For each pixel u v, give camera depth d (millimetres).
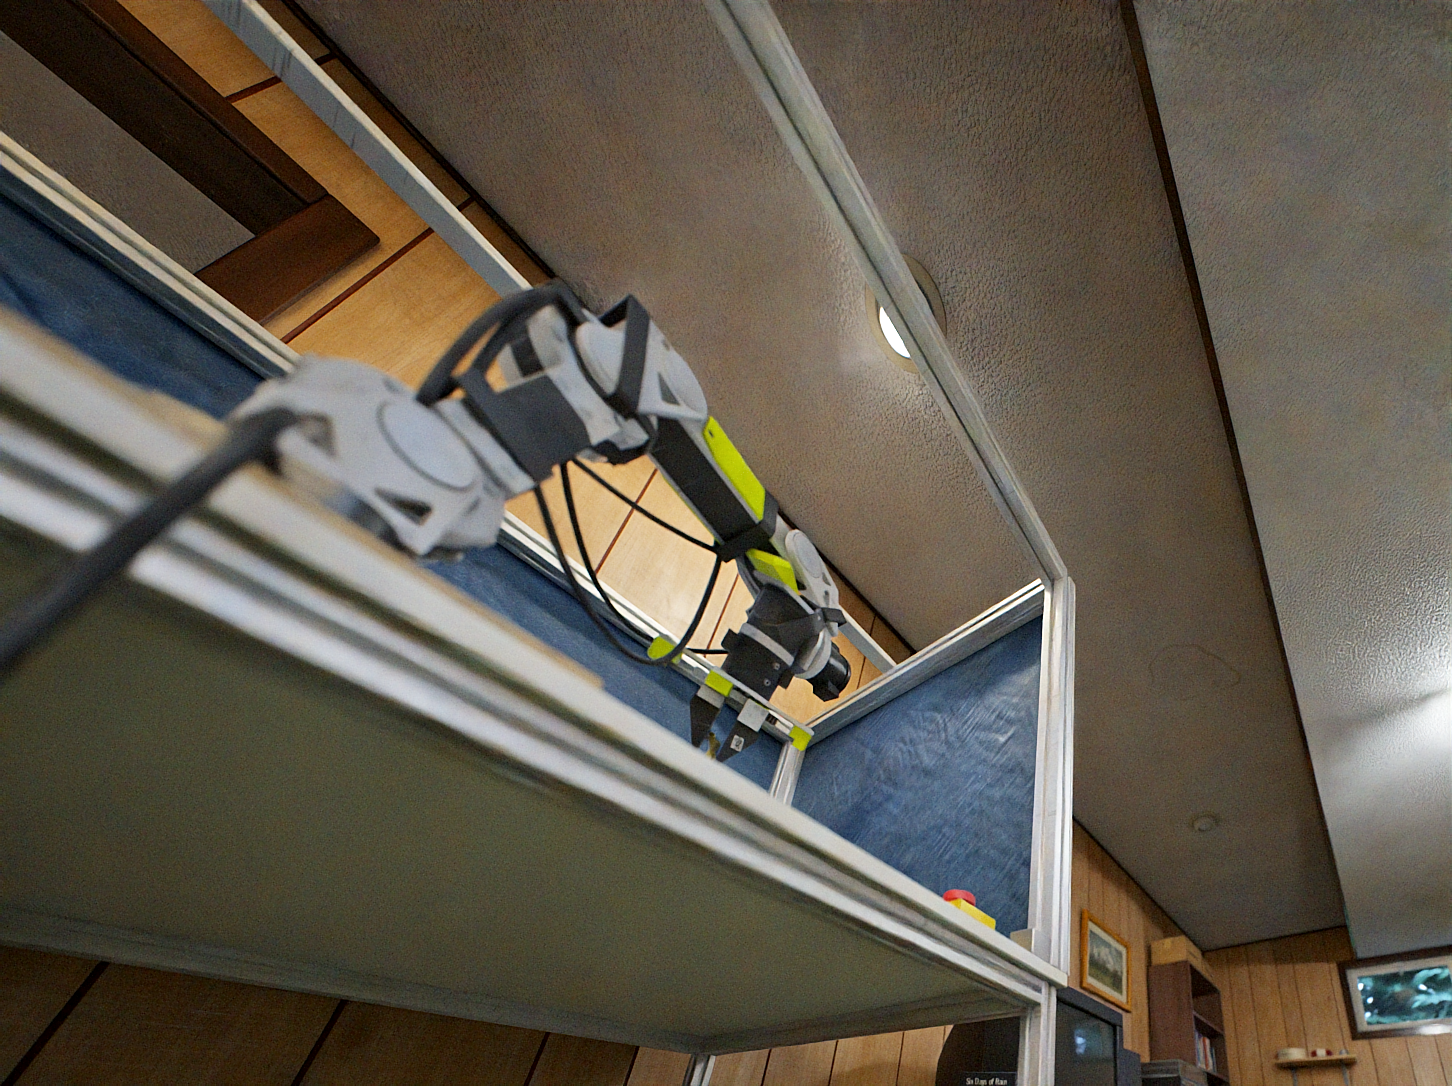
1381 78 774
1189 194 871
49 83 967
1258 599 1806
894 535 1644
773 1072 1251
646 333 419
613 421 399
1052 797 730
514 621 885
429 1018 811
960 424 727
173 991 642
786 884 348
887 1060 1545
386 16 903
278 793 319
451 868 402
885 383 1320
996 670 992
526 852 377
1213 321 1003
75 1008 591
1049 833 708
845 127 991
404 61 940
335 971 640
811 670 613
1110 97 957
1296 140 823
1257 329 1011
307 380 256
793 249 1126
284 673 199
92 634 220
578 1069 950
